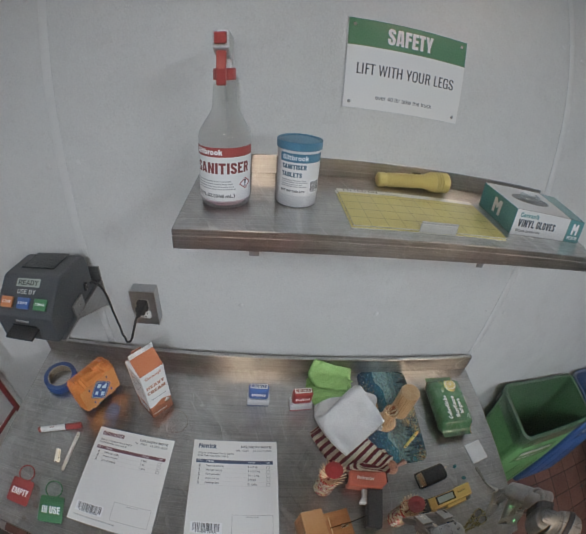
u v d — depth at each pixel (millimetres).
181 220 509
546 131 543
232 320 943
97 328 1010
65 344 1027
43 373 968
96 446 783
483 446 738
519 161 602
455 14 447
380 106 583
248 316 930
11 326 679
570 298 817
